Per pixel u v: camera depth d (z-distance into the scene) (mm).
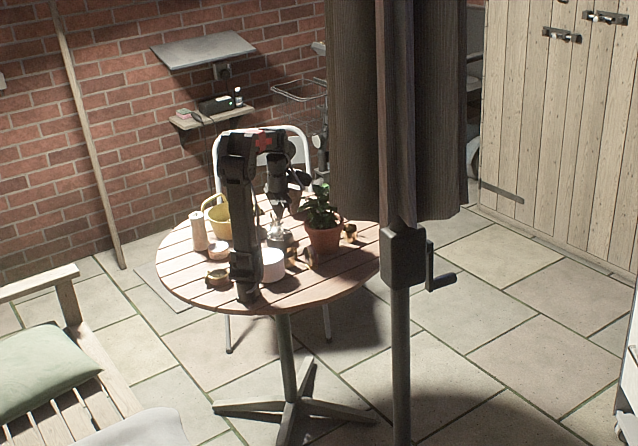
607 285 3064
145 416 1866
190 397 2591
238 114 3577
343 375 2647
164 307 3132
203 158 3780
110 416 1910
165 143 3619
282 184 1996
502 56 3284
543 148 3255
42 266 3471
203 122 3478
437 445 2307
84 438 1818
